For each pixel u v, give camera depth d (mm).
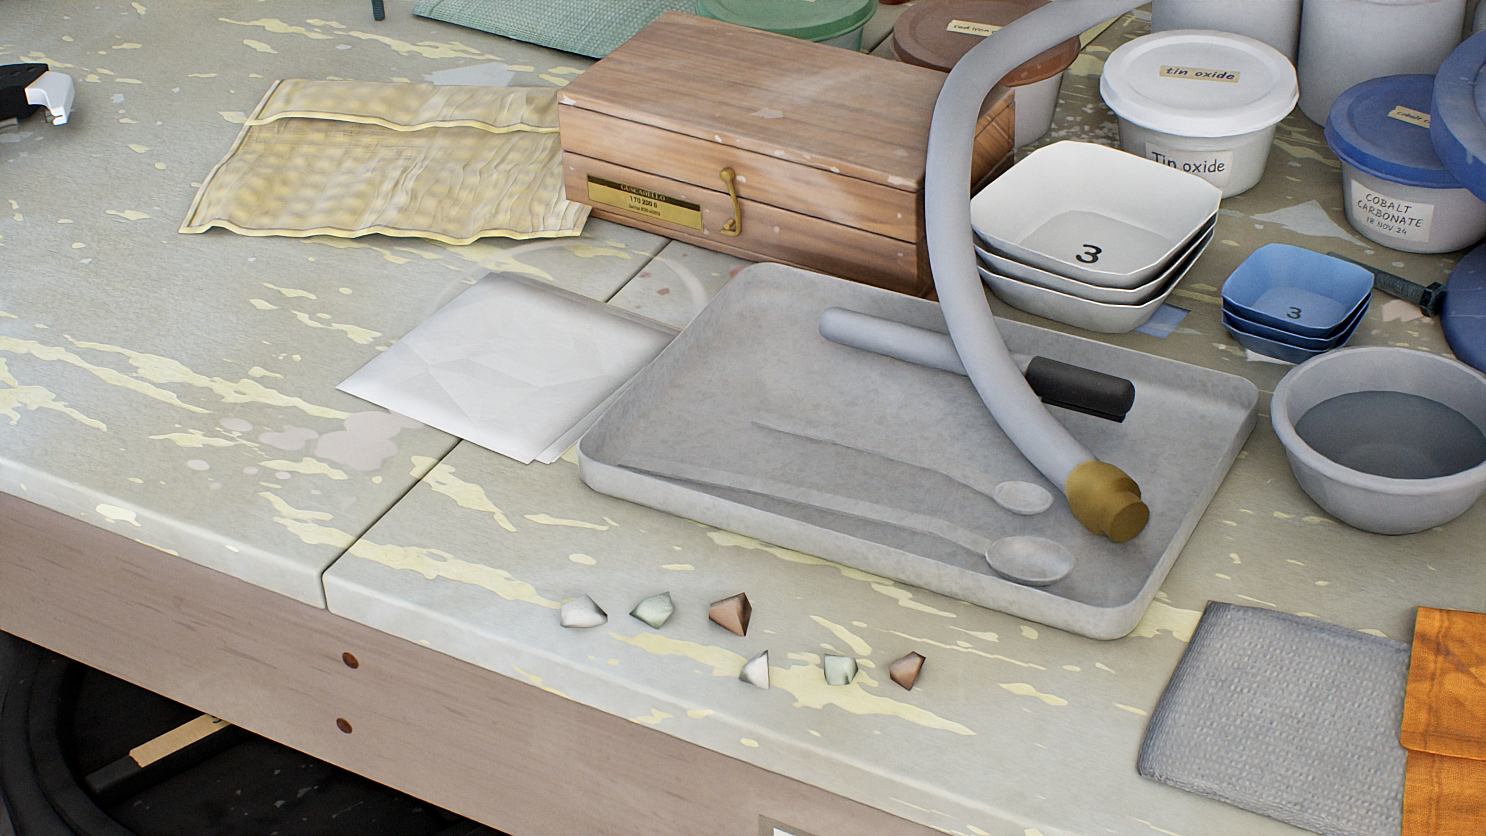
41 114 1174
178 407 960
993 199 987
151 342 1000
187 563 916
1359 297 943
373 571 868
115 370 984
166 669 966
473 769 893
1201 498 852
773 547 867
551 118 1132
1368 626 814
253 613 911
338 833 1038
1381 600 824
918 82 1022
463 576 863
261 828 1042
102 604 964
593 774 857
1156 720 780
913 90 1016
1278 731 769
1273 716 775
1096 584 838
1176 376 922
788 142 984
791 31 1097
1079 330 969
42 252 1065
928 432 916
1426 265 995
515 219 1052
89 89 1193
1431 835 728
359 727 917
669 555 866
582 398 948
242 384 971
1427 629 799
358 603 865
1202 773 756
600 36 1186
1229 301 938
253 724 955
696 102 1016
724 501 864
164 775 1066
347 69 1193
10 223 1088
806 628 830
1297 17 1102
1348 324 928
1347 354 877
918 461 884
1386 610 820
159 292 1032
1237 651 803
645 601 839
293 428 944
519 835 902
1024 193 1001
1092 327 961
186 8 1263
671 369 952
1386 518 828
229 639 930
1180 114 1012
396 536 884
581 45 1184
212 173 1104
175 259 1054
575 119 1034
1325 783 749
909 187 955
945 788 763
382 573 867
